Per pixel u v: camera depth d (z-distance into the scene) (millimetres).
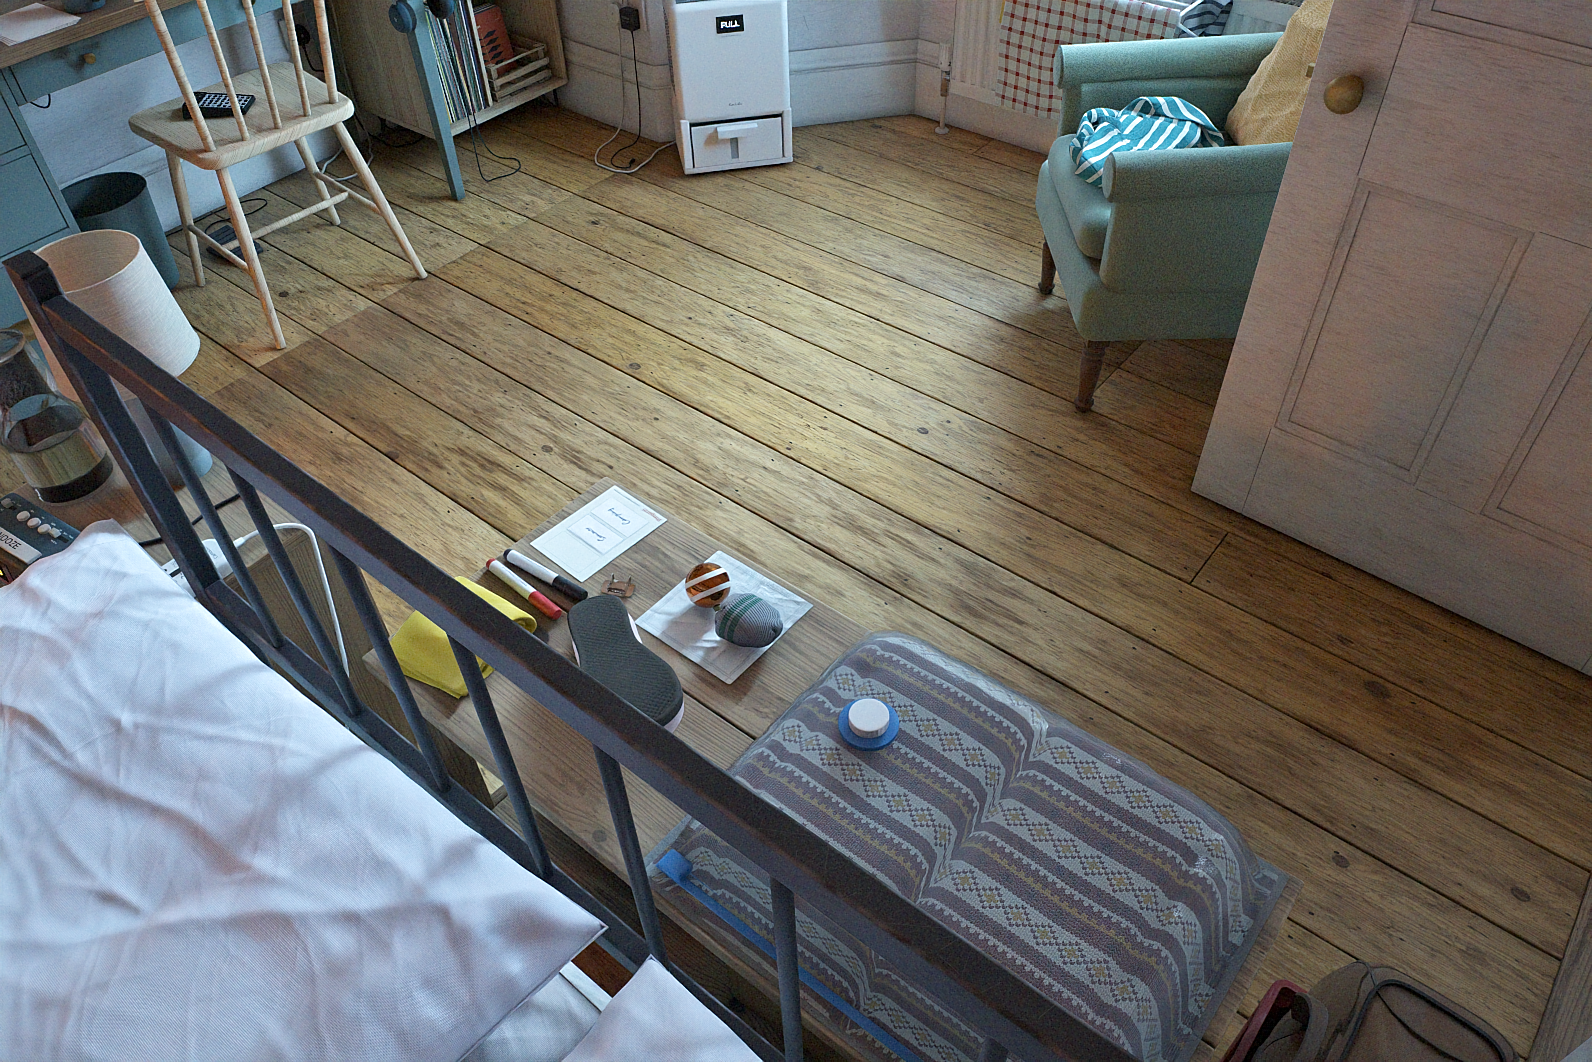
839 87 3270
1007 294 2657
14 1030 649
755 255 2815
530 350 2552
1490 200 1505
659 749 556
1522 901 1537
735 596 1305
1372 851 1602
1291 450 1944
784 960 612
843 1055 1001
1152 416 2319
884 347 2519
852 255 2802
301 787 780
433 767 910
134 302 1187
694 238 2884
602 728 572
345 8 3037
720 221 2942
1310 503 1979
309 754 803
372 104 3235
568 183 3121
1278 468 1983
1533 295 1537
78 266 1250
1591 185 1413
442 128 2923
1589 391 1568
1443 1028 1013
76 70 2180
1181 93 2292
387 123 3402
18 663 853
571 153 3254
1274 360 1867
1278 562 2015
